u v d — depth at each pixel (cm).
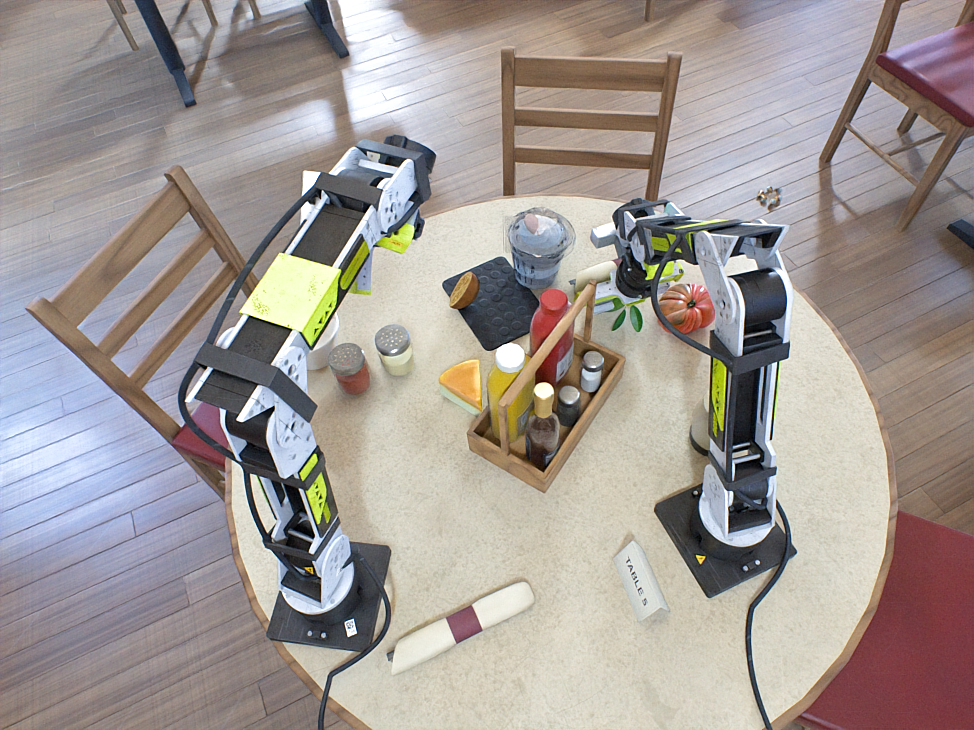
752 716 81.5
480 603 88.7
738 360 70.5
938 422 185.5
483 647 87.9
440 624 87.3
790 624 87.3
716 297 72.1
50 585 174.2
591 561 93.5
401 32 318.4
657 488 99.1
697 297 112.8
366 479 102.8
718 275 70.5
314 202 74.9
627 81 150.9
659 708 82.6
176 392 206.8
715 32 302.4
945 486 174.9
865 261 220.3
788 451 101.2
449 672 86.4
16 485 191.5
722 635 87.0
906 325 204.7
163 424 142.5
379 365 114.9
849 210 233.9
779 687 83.2
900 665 109.9
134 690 158.3
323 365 114.6
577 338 109.0
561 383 109.7
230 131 281.8
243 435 62.5
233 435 63.7
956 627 113.0
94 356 125.1
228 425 62.5
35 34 338.7
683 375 110.1
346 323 120.7
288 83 299.6
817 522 94.7
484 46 307.2
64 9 352.0
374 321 120.5
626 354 113.1
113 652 163.5
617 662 85.9
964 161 244.7
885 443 101.0
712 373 77.9
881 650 111.3
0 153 282.8
